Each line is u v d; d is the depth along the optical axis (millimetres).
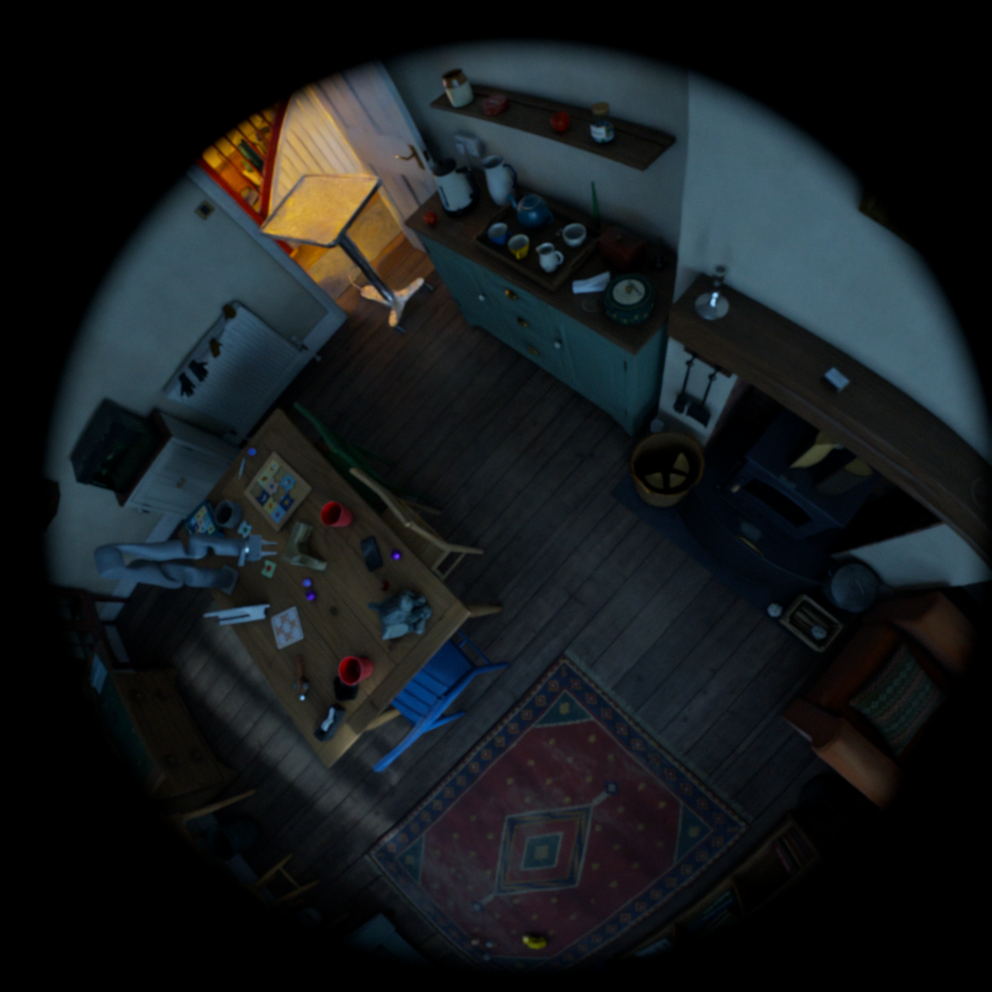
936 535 1190
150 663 2782
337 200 2094
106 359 2025
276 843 2317
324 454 2375
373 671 1619
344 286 3197
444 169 1684
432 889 2037
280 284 2572
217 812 2468
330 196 2123
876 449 928
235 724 2574
